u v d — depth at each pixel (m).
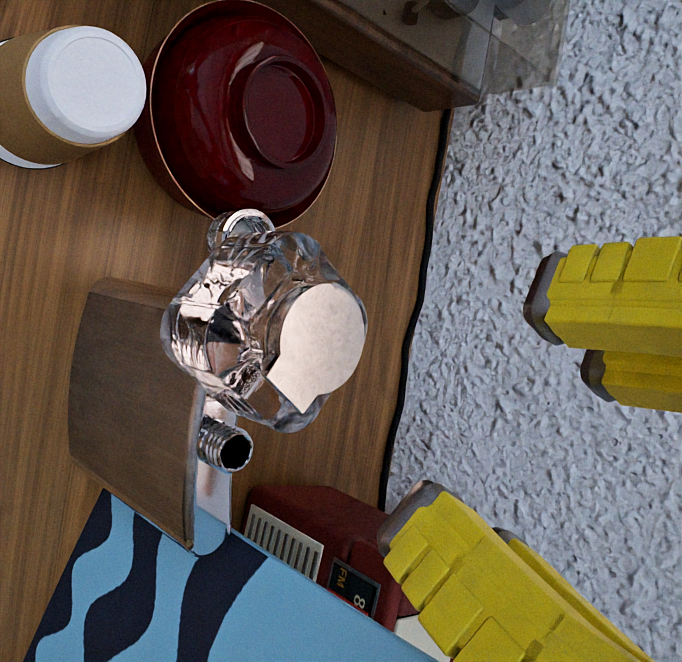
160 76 0.323
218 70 0.313
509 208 0.534
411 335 0.561
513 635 0.107
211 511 0.276
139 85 0.263
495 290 0.534
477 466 0.526
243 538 0.295
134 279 0.386
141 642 0.307
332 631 0.243
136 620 0.317
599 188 0.480
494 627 0.110
